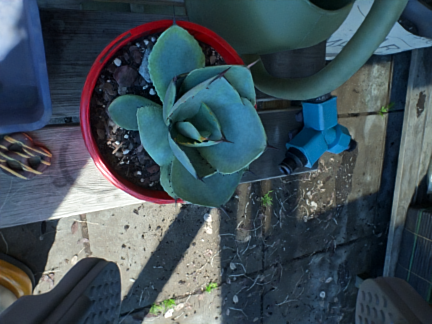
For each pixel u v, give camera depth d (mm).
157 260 1014
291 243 1253
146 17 315
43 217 315
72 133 309
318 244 1325
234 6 251
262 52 304
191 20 327
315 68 419
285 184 1175
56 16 282
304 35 253
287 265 1270
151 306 1039
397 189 1255
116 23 305
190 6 315
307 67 413
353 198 1351
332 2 300
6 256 788
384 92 1292
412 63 1136
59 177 313
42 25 279
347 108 1220
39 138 298
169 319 1085
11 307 72
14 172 288
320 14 236
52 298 75
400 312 76
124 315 1012
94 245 916
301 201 1226
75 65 298
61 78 295
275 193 1164
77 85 302
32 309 71
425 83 1175
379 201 1426
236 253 1146
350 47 205
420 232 1243
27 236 832
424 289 1250
